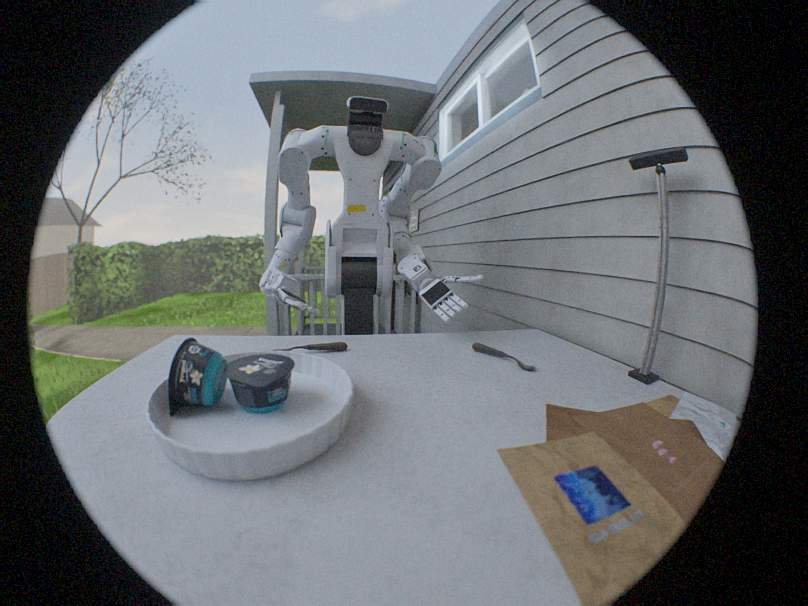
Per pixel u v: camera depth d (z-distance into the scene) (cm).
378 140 74.3
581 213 71.1
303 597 11.7
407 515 20.5
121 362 201.7
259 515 18.7
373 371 53.1
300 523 18.7
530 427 33.6
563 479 22.8
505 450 29.1
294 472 25.0
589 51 47.0
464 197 149.1
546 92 73.4
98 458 17.1
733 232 22.8
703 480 12.7
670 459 20.1
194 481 20.6
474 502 21.8
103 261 360.4
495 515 19.9
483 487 23.6
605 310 64.5
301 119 221.0
